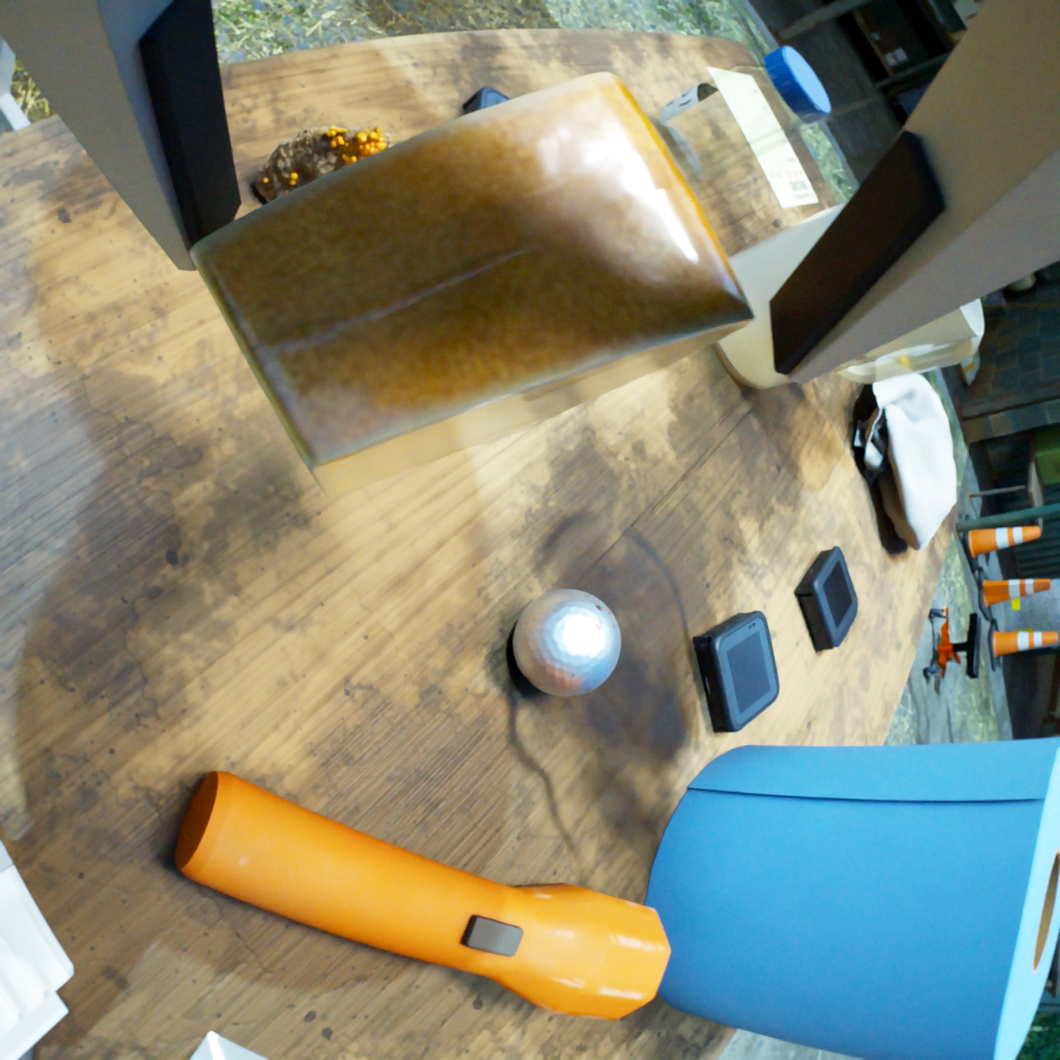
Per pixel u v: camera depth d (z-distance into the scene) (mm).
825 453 509
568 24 1865
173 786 196
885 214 56
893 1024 207
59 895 162
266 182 238
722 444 415
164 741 198
